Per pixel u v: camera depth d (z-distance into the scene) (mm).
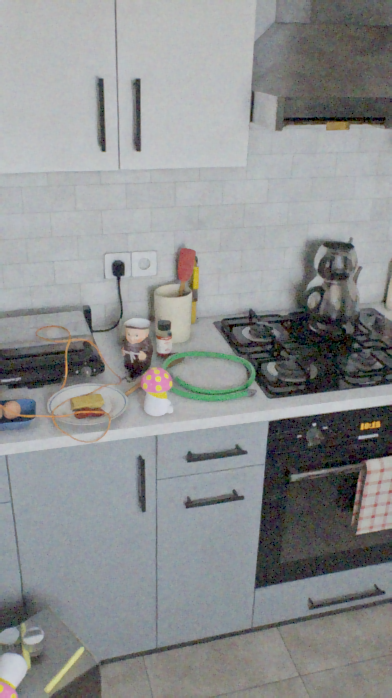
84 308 1937
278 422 1720
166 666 2027
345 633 2155
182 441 1663
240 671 2018
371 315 2228
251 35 1546
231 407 1680
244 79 1585
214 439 1688
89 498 1662
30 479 1590
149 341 1825
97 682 1447
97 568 1768
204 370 1858
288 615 2062
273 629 2163
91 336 1774
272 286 2222
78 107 1512
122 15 1455
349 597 2105
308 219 2151
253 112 1614
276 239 2151
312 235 2180
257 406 1688
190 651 2078
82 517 1681
